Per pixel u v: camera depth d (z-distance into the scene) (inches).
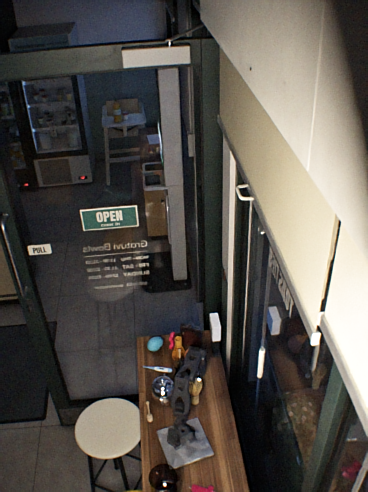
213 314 79.38
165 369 78.61
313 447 42.47
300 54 24.25
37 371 126.61
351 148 19.36
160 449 67.31
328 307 30.04
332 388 36.50
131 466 104.22
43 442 109.50
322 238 30.09
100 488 90.72
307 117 24.30
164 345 83.53
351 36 18.07
